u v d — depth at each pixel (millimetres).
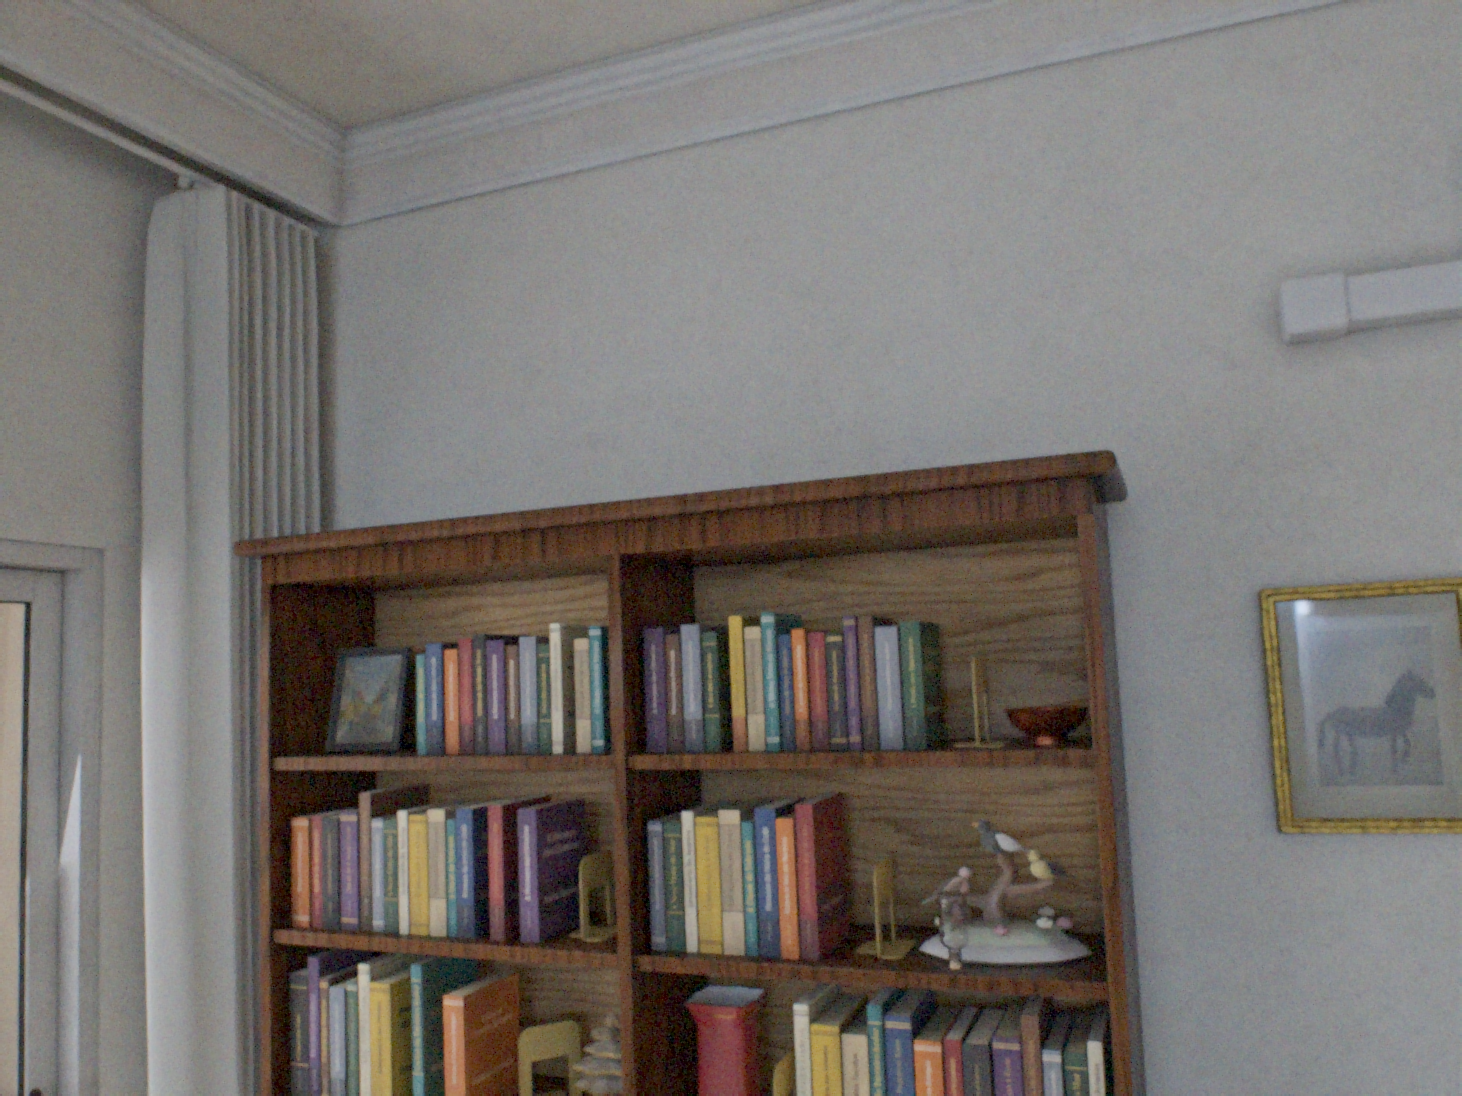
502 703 1869
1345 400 1666
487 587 2178
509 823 1857
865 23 1934
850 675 1650
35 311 1957
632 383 2124
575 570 1991
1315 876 1628
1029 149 1877
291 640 2053
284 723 2021
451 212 2319
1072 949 1563
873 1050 1576
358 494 2347
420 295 2330
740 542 1676
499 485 2217
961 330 1896
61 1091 1935
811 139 2028
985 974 1509
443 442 2276
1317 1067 1605
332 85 2142
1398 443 1635
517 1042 1963
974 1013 1652
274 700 2003
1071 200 1844
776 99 2042
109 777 2026
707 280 2083
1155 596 1745
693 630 1749
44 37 1764
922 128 1951
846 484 1585
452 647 1951
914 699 1613
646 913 1745
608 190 2180
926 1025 1619
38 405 1951
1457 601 1571
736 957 1657
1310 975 1620
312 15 1912
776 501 1628
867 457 1939
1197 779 1700
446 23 1956
